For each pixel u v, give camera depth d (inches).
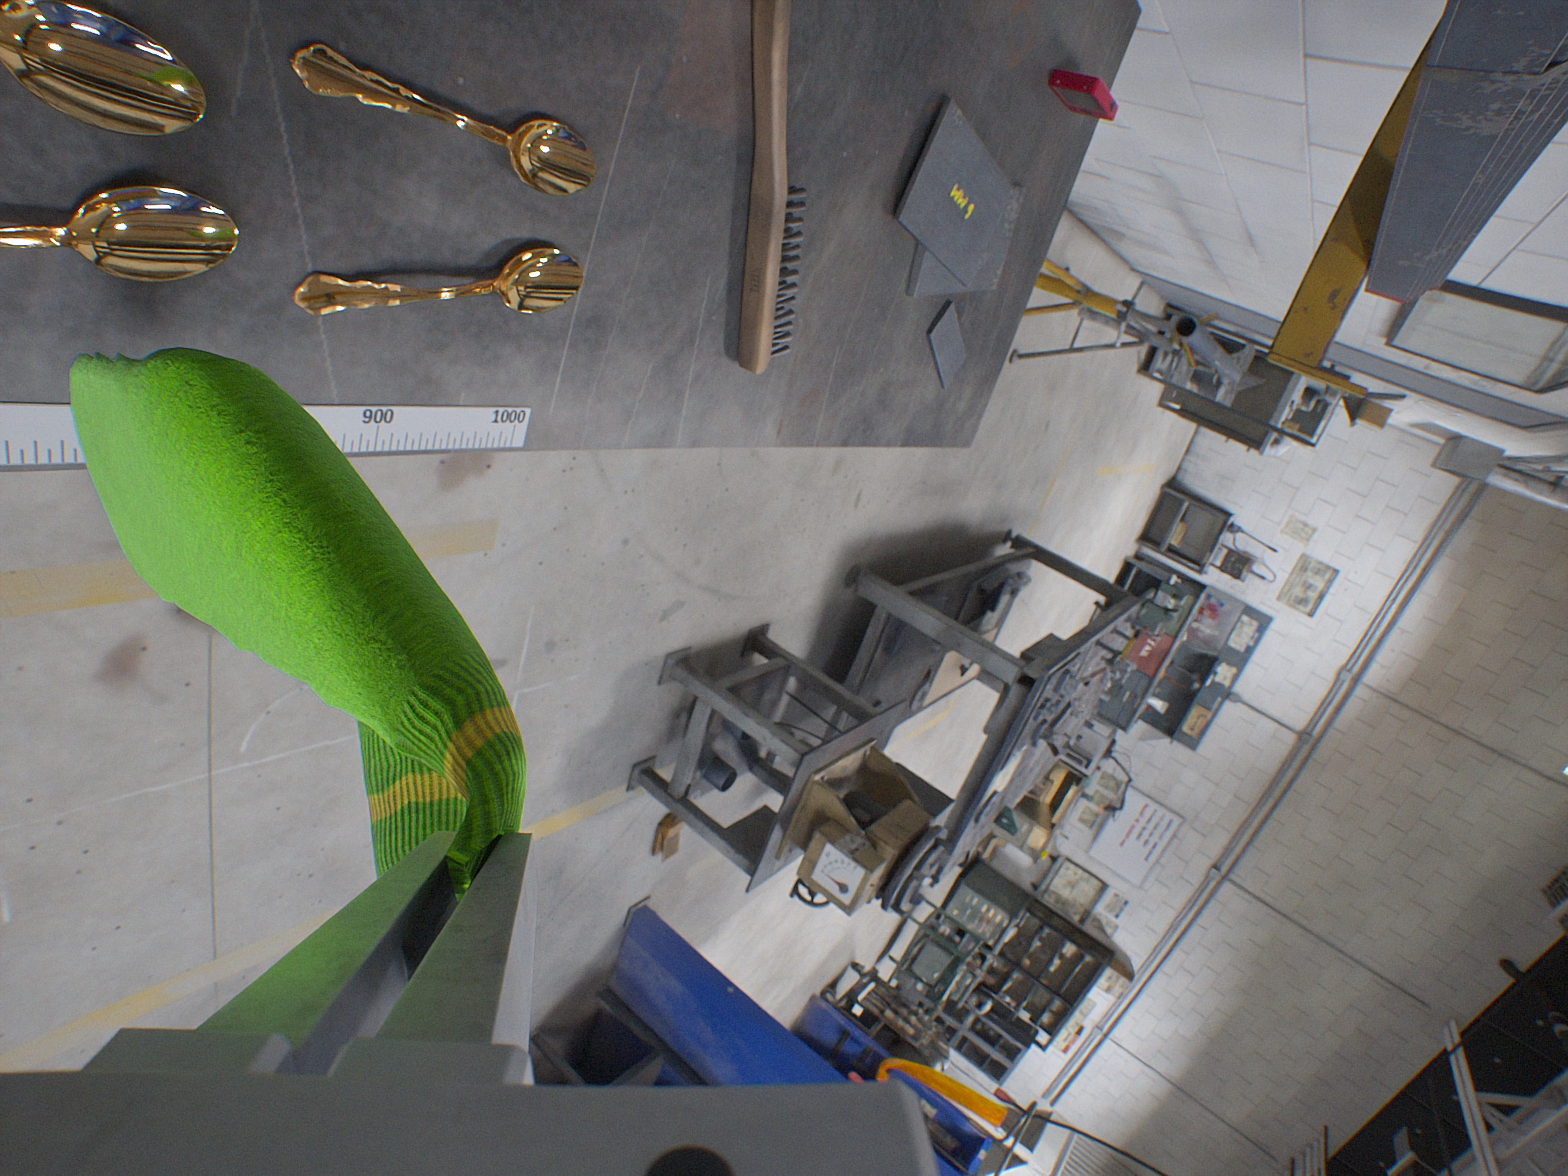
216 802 58.87
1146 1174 391.46
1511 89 12.98
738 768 113.45
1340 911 324.28
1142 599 159.89
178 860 58.33
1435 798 298.61
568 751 92.93
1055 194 39.24
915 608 122.08
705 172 21.74
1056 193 39.28
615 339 22.38
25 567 41.71
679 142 20.54
